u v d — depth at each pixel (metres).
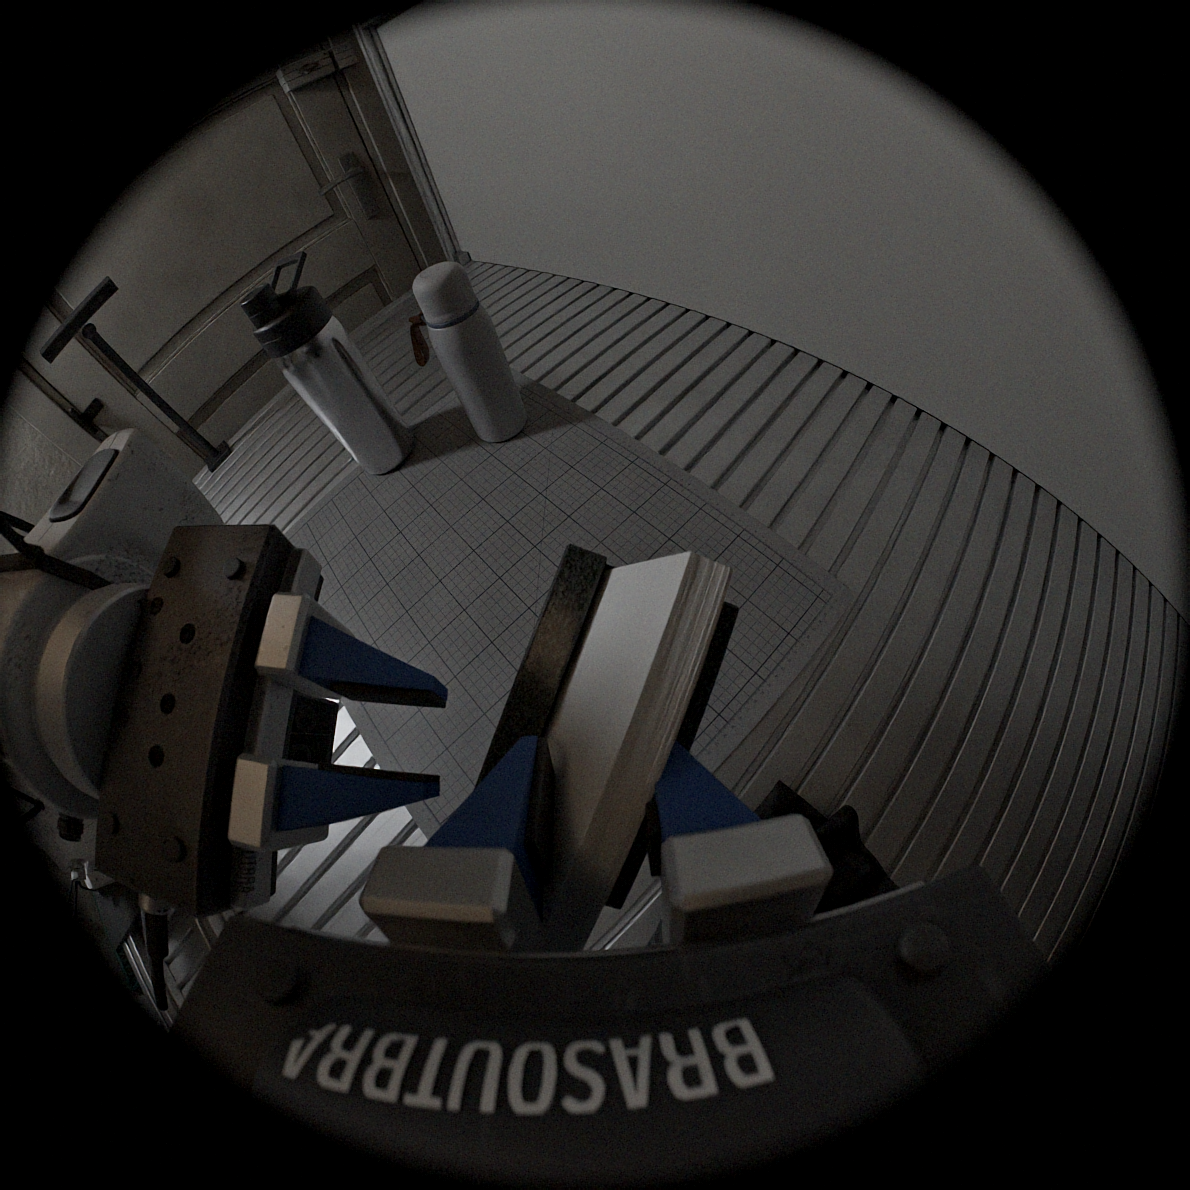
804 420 0.472
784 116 0.276
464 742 0.376
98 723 0.069
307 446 0.627
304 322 0.340
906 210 0.281
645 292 0.634
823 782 0.311
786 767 0.323
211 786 0.073
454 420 0.569
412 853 0.053
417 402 0.619
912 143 0.218
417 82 0.445
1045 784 0.257
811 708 0.339
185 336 0.649
